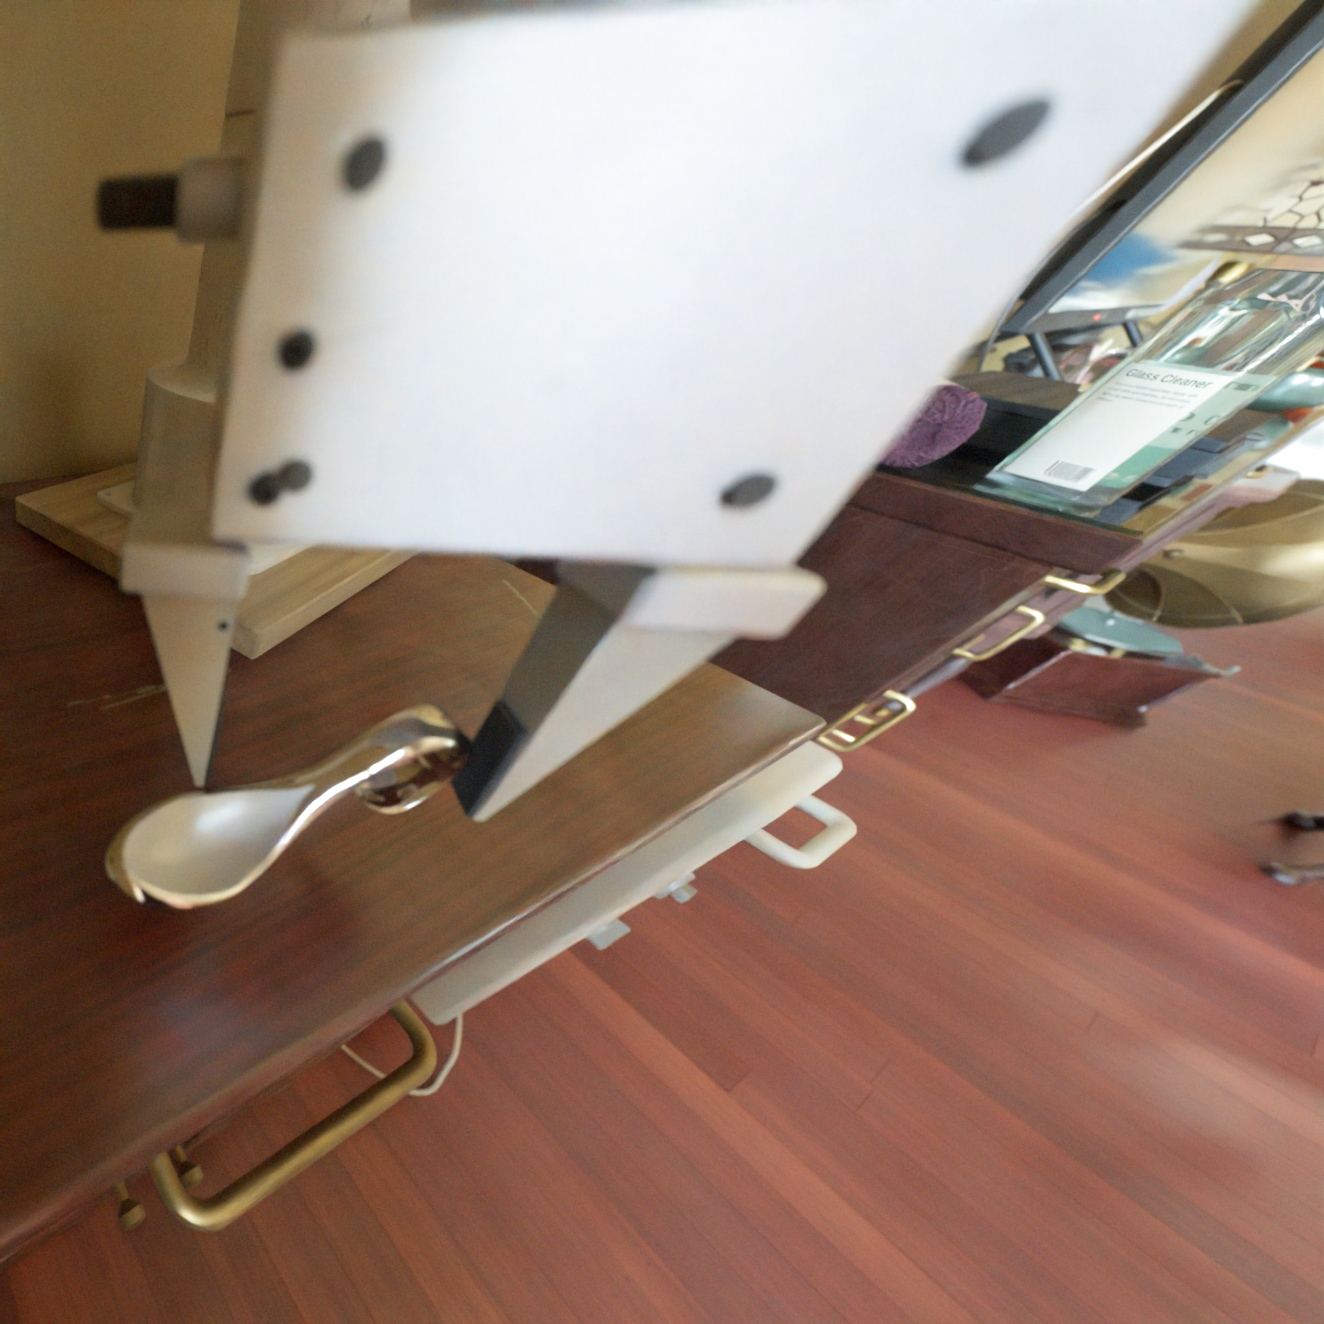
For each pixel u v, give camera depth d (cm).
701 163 6.8
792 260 7.1
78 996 15.7
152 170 36.1
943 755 139.2
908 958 99.7
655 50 6.3
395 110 7.0
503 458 9.0
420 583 33.8
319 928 17.5
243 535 10.5
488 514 9.5
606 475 8.9
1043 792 131.2
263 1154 75.5
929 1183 76.2
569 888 19.1
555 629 13.3
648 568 10.8
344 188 7.4
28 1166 12.9
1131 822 125.4
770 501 8.7
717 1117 80.8
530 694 14.0
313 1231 70.1
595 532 9.4
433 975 16.8
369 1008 15.9
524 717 14.1
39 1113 13.7
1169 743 146.0
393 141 7.1
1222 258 163.0
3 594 31.0
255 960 16.7
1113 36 5.8
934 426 50.4
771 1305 66.9
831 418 8.0
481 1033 87.8
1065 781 134.2
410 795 17.3
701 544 9.2
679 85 6.5
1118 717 149.8
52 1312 64.1
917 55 6.0
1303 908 110.7
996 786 132.0
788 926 103.4
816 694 60.4
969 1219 73.5
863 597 55.9
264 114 7.3
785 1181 75.7
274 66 7.0
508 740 14.3
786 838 118.2
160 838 16.8
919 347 7.4
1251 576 136.8
